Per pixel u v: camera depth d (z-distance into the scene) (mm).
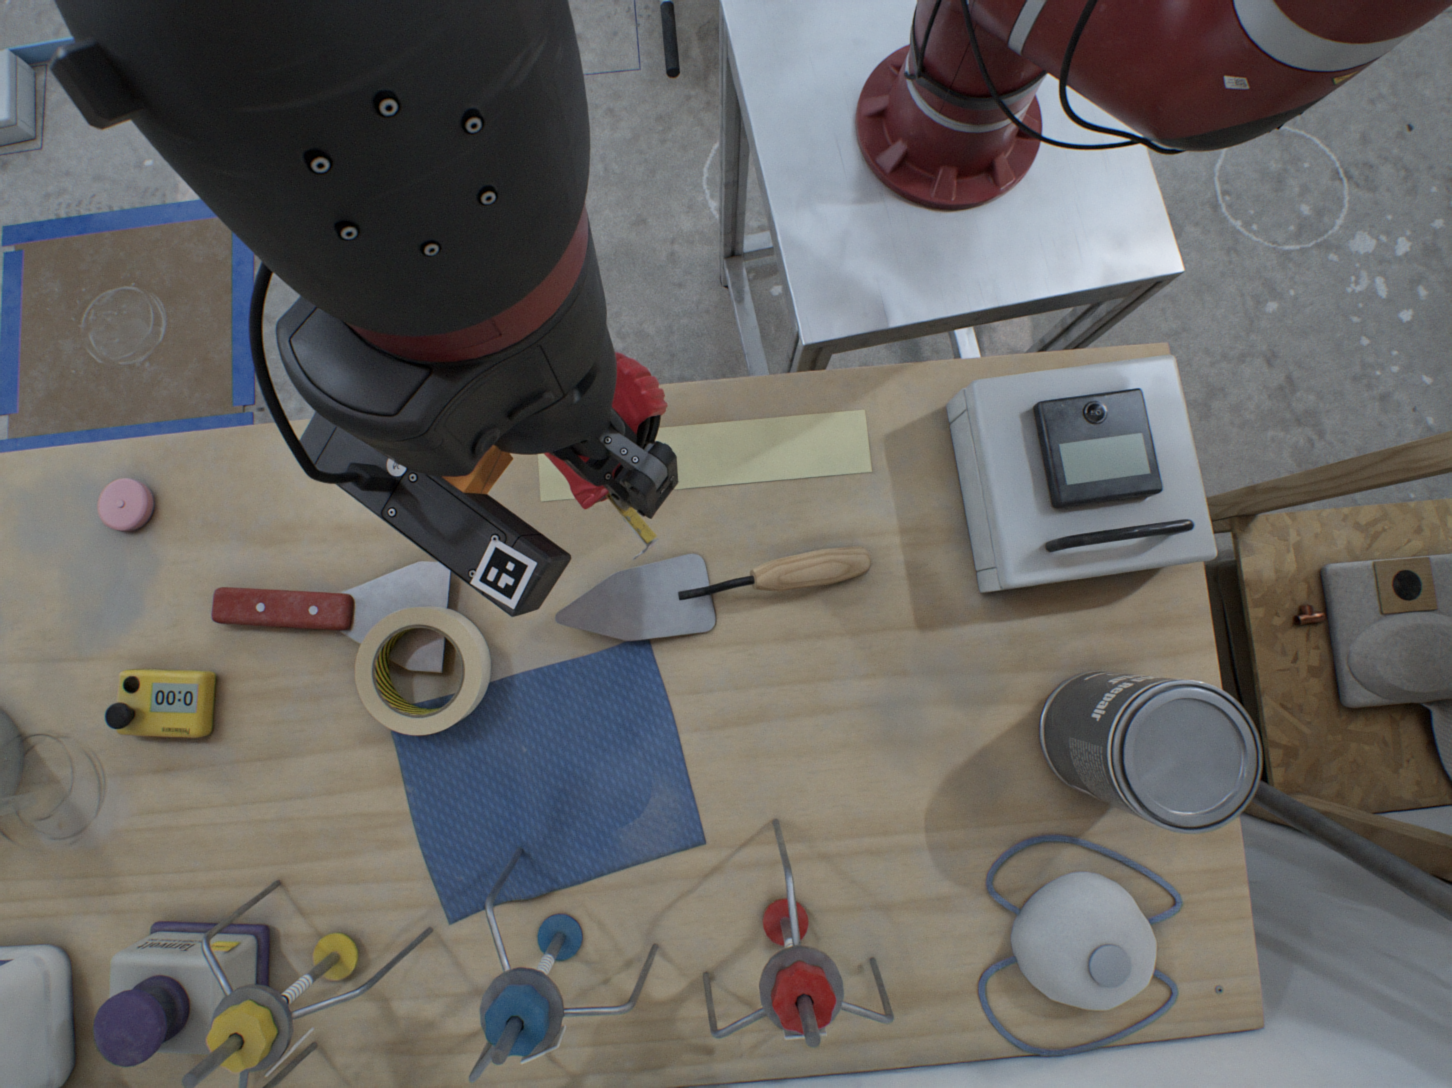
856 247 811
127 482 685
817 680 671
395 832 663
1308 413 1498
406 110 129
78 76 117
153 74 117
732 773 664
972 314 808
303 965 653
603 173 1570
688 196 1562
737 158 1117
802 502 687
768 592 679
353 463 290
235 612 664
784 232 814
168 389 1536
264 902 659
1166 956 643
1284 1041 621
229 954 604
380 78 123
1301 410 1499
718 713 669
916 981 644
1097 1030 638
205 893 660
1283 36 378
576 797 660
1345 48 367
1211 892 648
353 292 168
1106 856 652
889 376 697
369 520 691
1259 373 1507
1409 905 846
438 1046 645
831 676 671
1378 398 1499
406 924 655
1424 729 1188
